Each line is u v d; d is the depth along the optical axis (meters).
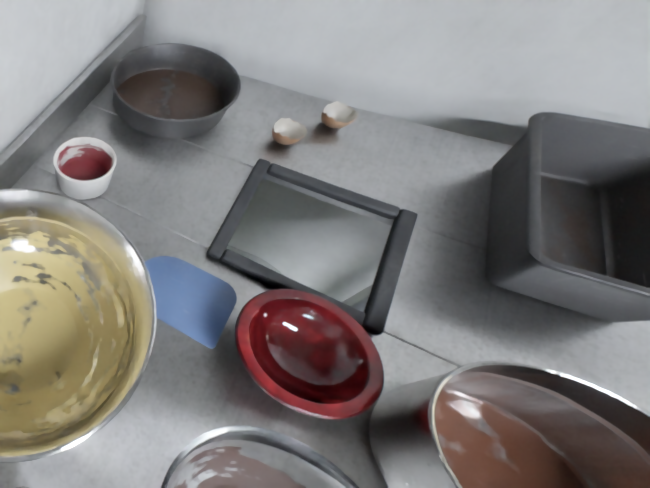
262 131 0.592
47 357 0.430
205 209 0.523
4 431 0.355
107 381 0.368
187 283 0.464
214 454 0.344
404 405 0.335
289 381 0.380
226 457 0.345
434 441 0.293
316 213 0.804
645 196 0.449
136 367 0.318
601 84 0.474
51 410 0.377
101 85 0.669
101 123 0.631
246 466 0.344
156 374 0.413
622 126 0.452
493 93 0.524
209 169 0.560
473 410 0.370
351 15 0.543
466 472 0.346
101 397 0.355
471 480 0.343
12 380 0.420
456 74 0.529
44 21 0.473
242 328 0.387
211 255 0.478
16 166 0.557
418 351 0.405
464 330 0.413
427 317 0.422
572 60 0.471
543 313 0.417
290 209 0.835
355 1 0.530
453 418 0.367
